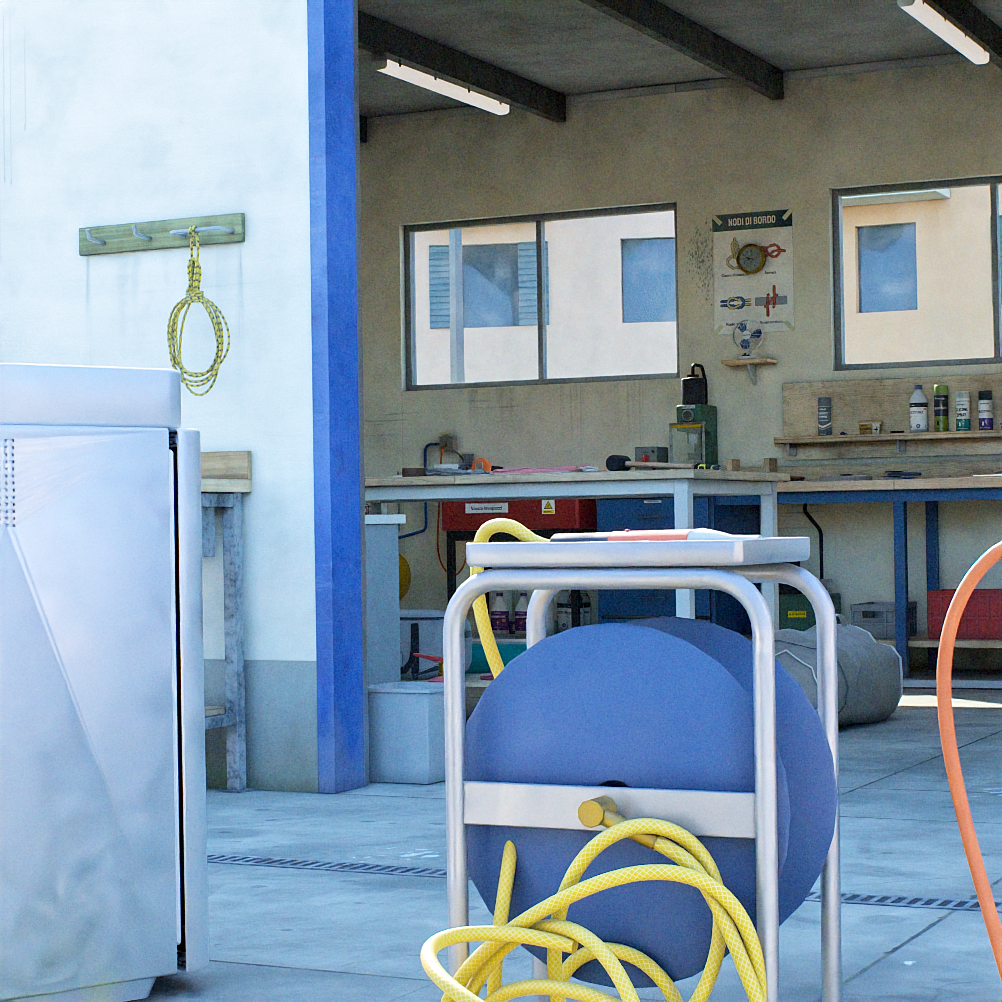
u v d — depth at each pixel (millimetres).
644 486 7379
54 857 3205
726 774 2410
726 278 10861
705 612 10182
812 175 10664
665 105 11007
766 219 10768
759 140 10785
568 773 2495
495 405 11430
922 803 5474
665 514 10271
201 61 6092
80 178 6276
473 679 7838
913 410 10303
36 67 6349
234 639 5966
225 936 3844
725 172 10865
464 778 2526
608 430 11144
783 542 2494
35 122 6349
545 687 2508
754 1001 2319
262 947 3738
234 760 5965
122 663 3284
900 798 5581
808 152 10673
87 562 3250
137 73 6189
